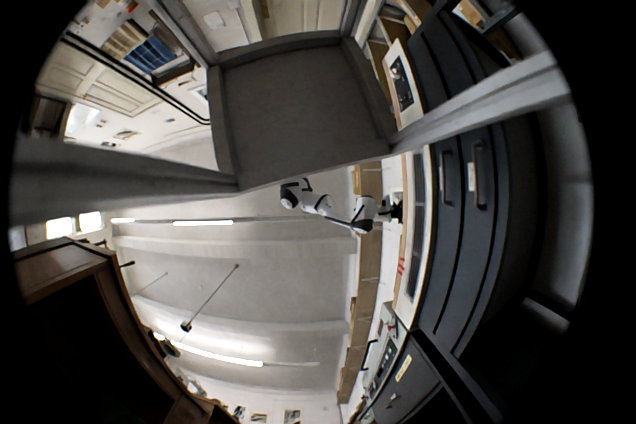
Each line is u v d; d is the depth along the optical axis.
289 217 2.992
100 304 0.320
